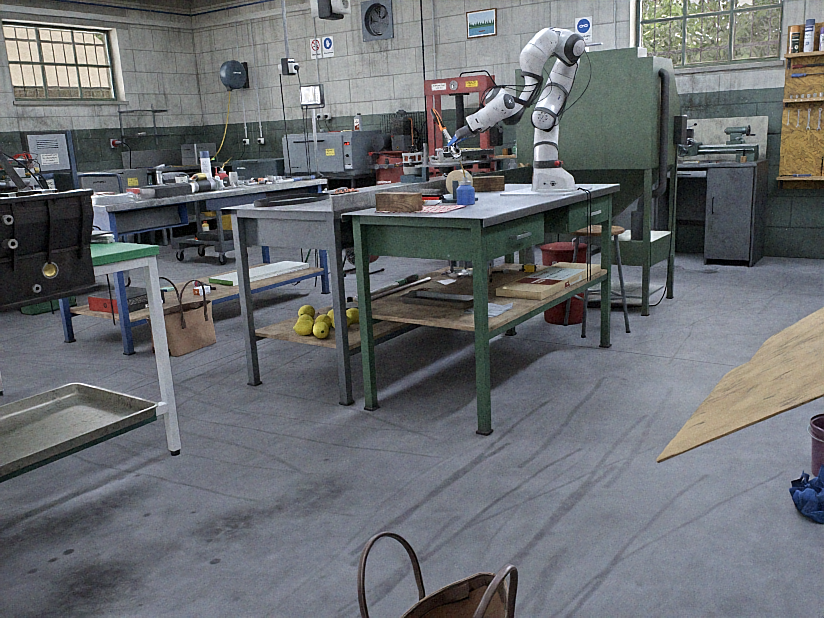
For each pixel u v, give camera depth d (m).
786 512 2.241
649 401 3.172
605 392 3.302
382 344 4.218
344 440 2.928
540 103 3.341
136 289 4.658
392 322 3.646
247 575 2.057
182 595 1.982
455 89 7.002
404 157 4.457
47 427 2.114
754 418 0.927
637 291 4.684
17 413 2.235
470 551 2.119
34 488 2.648
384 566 2.067
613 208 4.644
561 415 3.068
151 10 8.847
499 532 2.211
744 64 5.976
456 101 7.091
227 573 2.072
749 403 1.016
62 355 4.321
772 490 2.375
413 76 7.748
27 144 6.068
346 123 8.371
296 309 5.170
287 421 3.152
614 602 1.864
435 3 7.420
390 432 2.983
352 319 3.637
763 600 1.843
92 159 8.455
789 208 6.042
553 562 2.046
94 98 8.591
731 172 5.725
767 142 6.026
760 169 5.737
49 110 7.997
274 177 5.282
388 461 2.722
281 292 5.757
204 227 7.414
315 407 3.297
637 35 6.559
